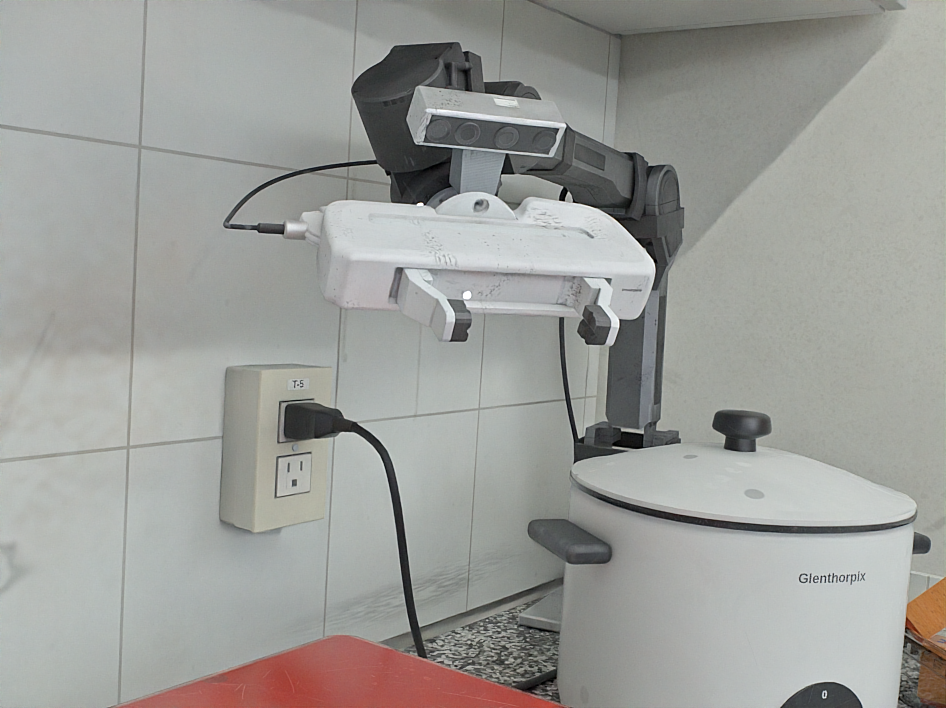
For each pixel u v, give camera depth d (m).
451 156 0.698
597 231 0.683
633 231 0.986
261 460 0.783
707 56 1.153
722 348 1.150
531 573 1.165
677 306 1.180
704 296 1.161
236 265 0.800
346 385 0.907
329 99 0.860
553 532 0.767
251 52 0.793
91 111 0.693
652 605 0.720
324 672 0.585
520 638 1.023
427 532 1.014
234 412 0.795
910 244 1.035
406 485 0.982
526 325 1.113
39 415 0.684
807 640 0.701
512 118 0.641
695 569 0.704
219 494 0.808
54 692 0.711
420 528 1.005
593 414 1.240
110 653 0.743
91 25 0.687
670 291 1.184
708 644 0.703
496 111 0.641
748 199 1.130
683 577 0.707
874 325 1.057
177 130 0.747
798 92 1.096
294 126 0.833
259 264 0.818
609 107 1.205
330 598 0.916
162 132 0.738
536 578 1.175
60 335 0.690
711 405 1.159
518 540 1.139
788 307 1.107
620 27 1.150
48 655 0.705
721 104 1.145
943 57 1.014
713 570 0.700
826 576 0.701
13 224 0.658
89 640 0.729
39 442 0.686
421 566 1.011
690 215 1.168
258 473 0.782
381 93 0.660
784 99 1.104
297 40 0.827
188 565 0.791
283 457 0.799
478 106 0.638
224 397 0.803
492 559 1.104
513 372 1.102
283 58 0.818
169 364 0.760
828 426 1.086
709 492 0.725
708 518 0.699
